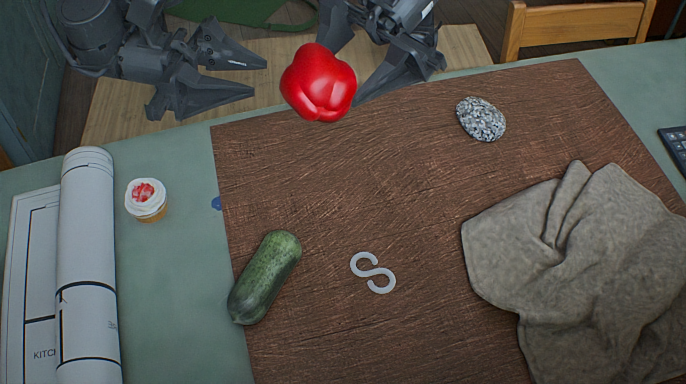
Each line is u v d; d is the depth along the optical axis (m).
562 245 0.748
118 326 0.691
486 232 0.744
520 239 0.729
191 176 0.849
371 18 0.544
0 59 1.485
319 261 0.752
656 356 0.625
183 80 0.508
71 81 2.149
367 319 0.699
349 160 0.862
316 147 0.879
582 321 0.680
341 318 0.700
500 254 0.743
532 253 0.729
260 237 0.775
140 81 0.552
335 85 0.505
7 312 0.694
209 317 0.703
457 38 1.143
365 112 0.927
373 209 0.805
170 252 0.763
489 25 2.348
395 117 0.920
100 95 1.044
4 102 1.469
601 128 0.908
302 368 0.658
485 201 0.813
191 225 0.792
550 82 0.980
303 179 0.839
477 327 0.689
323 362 0.663
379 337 0.683
